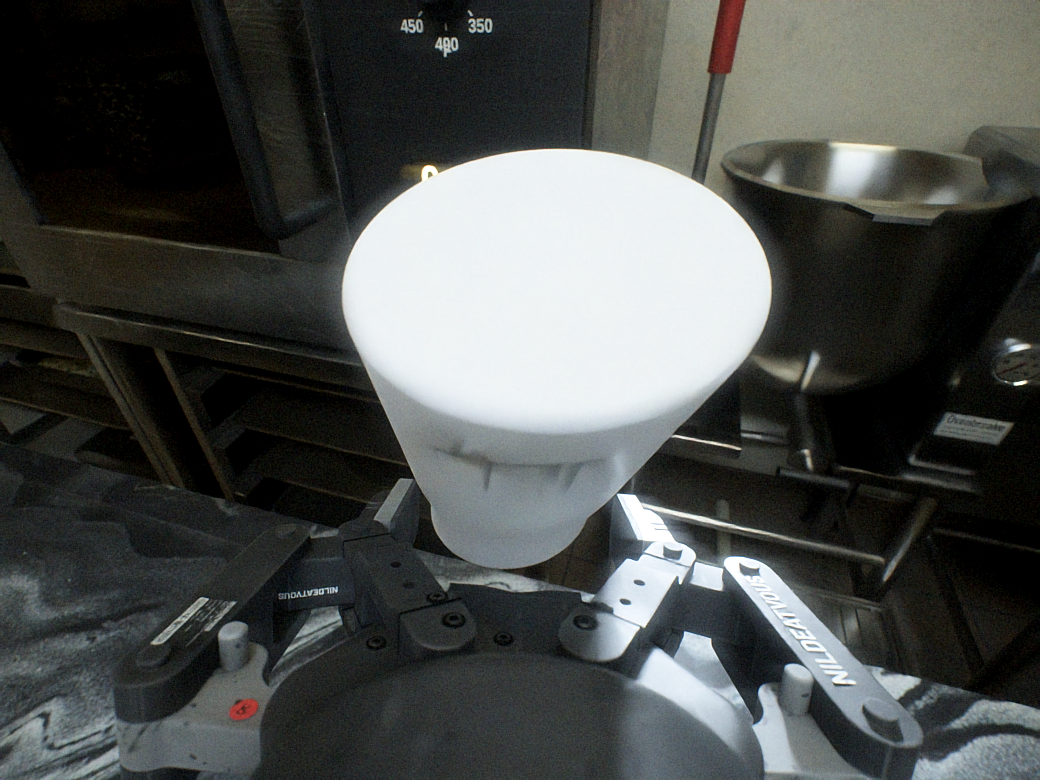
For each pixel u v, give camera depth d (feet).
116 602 1.594
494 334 0.284
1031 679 3.696
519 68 1.289
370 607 0.397
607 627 0.314
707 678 1.392
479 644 0.333
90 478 2.019
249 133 1.385
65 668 1.435
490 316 0.290
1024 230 2.201
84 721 1.327
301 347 2.165
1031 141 2.421
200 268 1.983
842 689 0.311
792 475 2.490
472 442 0.297
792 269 2.434
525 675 0.189
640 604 0.354
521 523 0.504
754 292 0.294
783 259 2.446
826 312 2.440
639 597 0.362
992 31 2.670
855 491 4.340
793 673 0.321
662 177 0.327
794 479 2.489
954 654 3.844
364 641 0.328
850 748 0.287
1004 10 2.616
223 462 3.086
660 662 0.328
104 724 1.321
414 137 1.470
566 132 1.339
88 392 3.590
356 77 1.426
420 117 1.433
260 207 1.490
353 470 3.176
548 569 2.612
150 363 3.621
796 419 2.797
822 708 0.310
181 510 1.884
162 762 0.290
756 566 0.439
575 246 0.316
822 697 0.311
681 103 3.269
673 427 0.327
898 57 2.836
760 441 4.199
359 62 1.400
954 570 4.409
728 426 3.132
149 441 3.158
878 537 4.641
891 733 0.281
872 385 2.726
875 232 2.190
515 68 1.292
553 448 0.290
